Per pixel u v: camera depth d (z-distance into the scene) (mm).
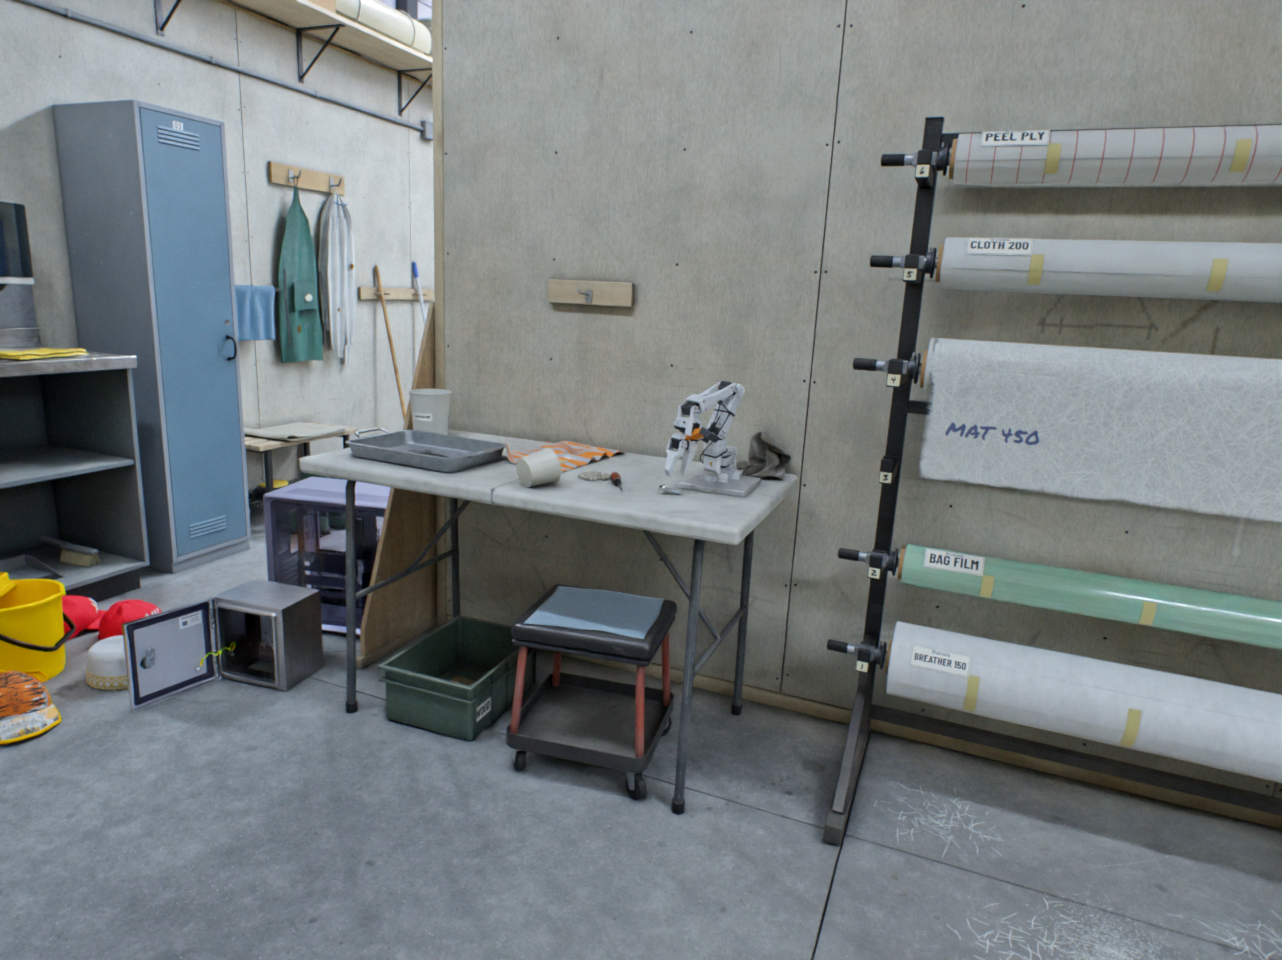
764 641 2373
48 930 1467
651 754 1949
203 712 2219
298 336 4120
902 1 1920
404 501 2598
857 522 2198
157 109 2900
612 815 1868
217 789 1891
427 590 2779
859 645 1982
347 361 4535
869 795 1993
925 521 2126
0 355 2555
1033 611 2063
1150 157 1542
